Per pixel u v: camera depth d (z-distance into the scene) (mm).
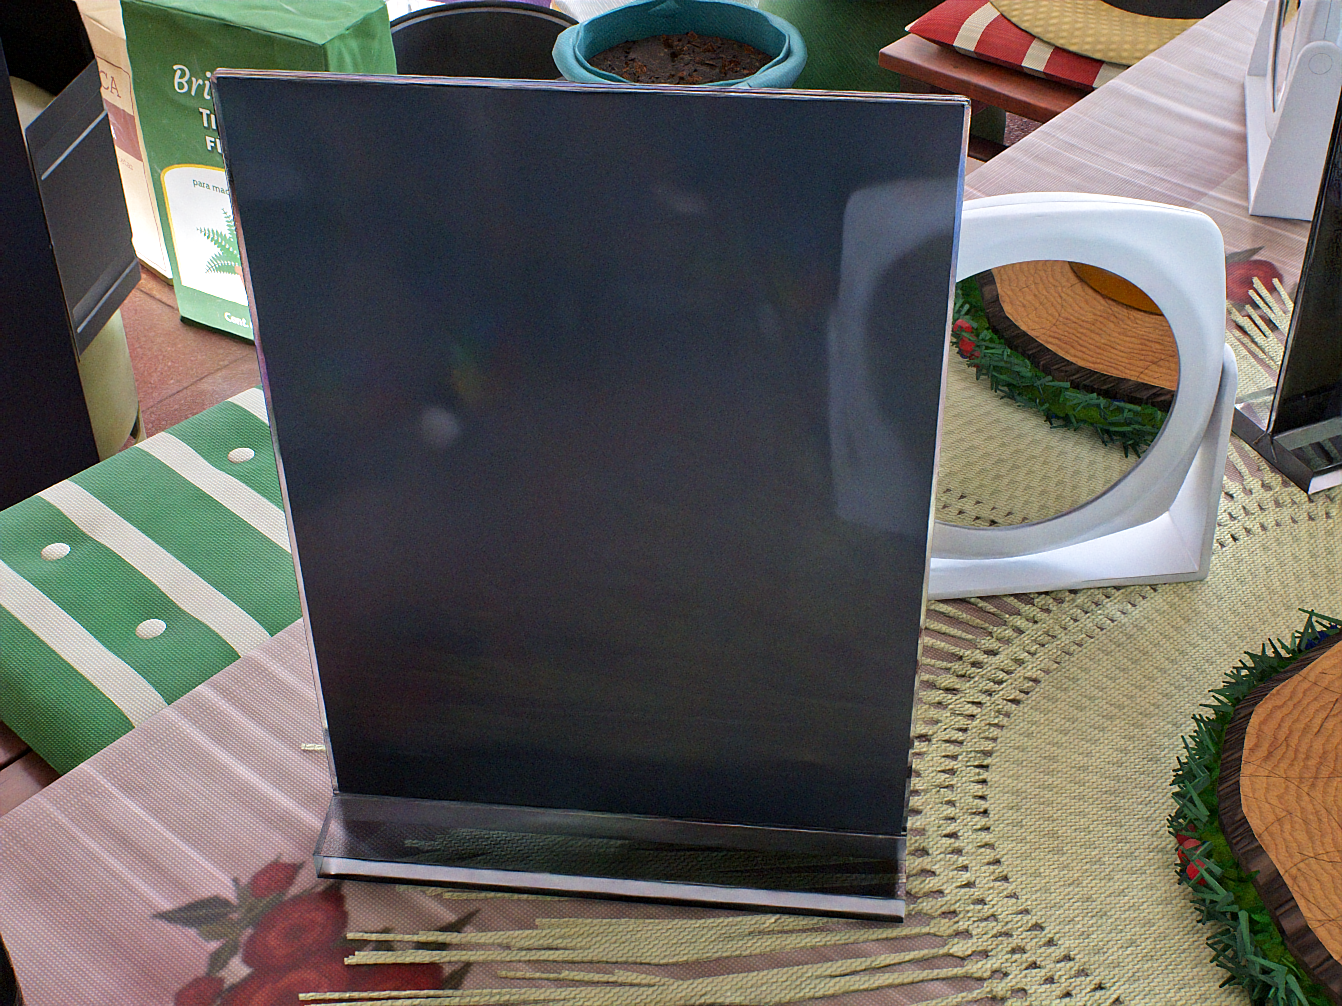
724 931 673
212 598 1241
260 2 2130
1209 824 683
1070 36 1913
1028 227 715
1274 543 841
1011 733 749
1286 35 1116
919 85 1998
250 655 785
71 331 1876
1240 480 880
